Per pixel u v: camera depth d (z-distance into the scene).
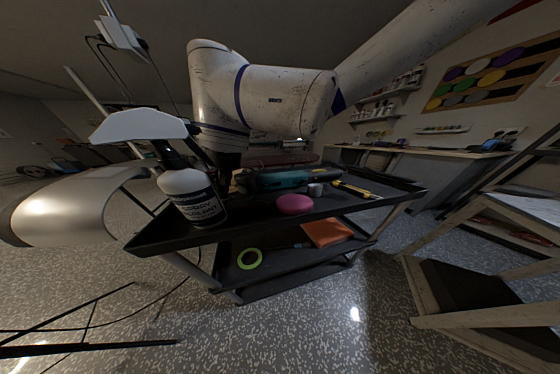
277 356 0.511
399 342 0.537
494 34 0.988
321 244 0.506
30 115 3.392
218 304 0.677
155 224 0.244
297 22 1.443
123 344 0.461
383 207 1.540
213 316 0.632
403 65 0.183
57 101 3.720
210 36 1.605
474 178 1.176
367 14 1.371
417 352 0.511
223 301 0.689
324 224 0.619
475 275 0.601
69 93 3.300
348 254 0.942
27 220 0.574
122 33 0.582
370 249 0.978
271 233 0.634
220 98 0.170
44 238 0.603
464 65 1.135
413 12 0.151
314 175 0.436
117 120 0.130
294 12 1.327
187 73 2.477
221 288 0.385
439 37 0.158
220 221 0.255
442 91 1.271
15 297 0.734
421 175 1.198
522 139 0.983
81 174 0.779
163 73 2.452
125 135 0.138
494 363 0.482
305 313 0.633
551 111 0.872
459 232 1.121
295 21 1.430
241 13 1.322
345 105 0.237
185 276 0.821
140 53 0.670
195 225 0.237
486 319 0.358
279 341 0.549
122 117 0.130
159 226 0.253
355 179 0.509
